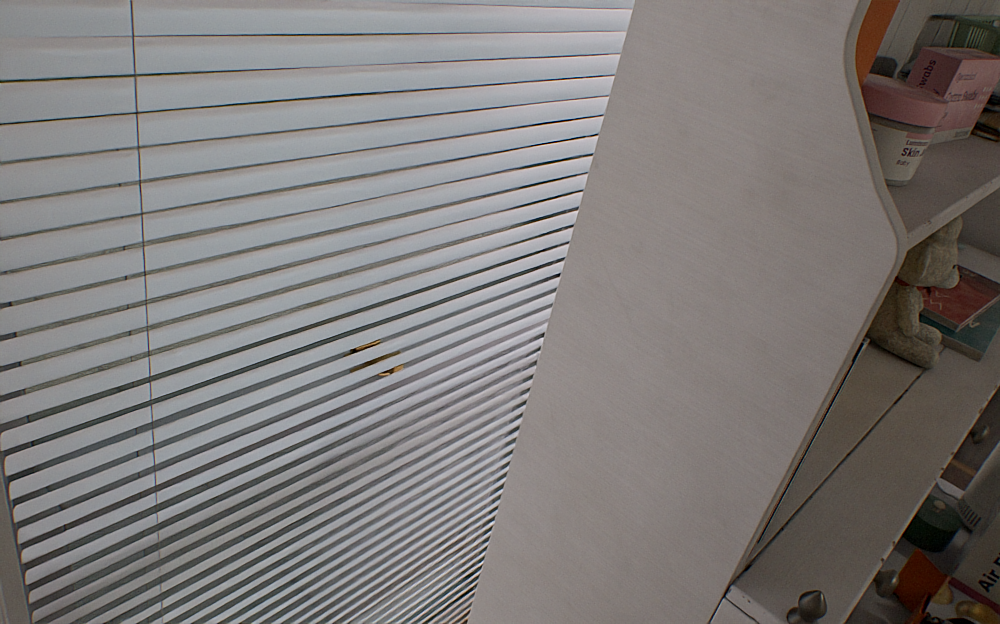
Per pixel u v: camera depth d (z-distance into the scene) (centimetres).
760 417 55.4
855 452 80.6
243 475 66.7
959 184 66.3
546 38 68.0
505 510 77.4
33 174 42.0
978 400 95.8
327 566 84.8
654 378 60.7
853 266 48.1
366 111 57.4
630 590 68.9
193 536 66.0
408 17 55.9
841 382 55.5
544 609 77.6
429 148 64.0
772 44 47.7
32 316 46.1
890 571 74.0
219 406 60.4
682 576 64.4
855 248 47.8
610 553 69.2
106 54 41.8
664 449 61.9
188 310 54.4
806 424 53.2
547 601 77.0
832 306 49.7
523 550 77.3
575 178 82.5
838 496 73.8
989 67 77.1
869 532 70.3
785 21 46.8
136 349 52.8
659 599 66.8
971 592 138.0
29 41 38.4
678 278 56.7
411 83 59.5
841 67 45.4
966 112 79.5
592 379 65.0
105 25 41.3
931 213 57.2
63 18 39.5
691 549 62.9
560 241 88.0
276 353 63.0
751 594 61.0
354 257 63.8
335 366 69.0
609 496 67.4
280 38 48.5
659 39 52.5
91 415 52.6
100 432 53.7
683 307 57.1
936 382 97.5
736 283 53.7
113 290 48.9
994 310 118.2
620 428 64.4
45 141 41.8
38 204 42.7
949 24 111.4
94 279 48.0
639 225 57.7
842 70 45.4
